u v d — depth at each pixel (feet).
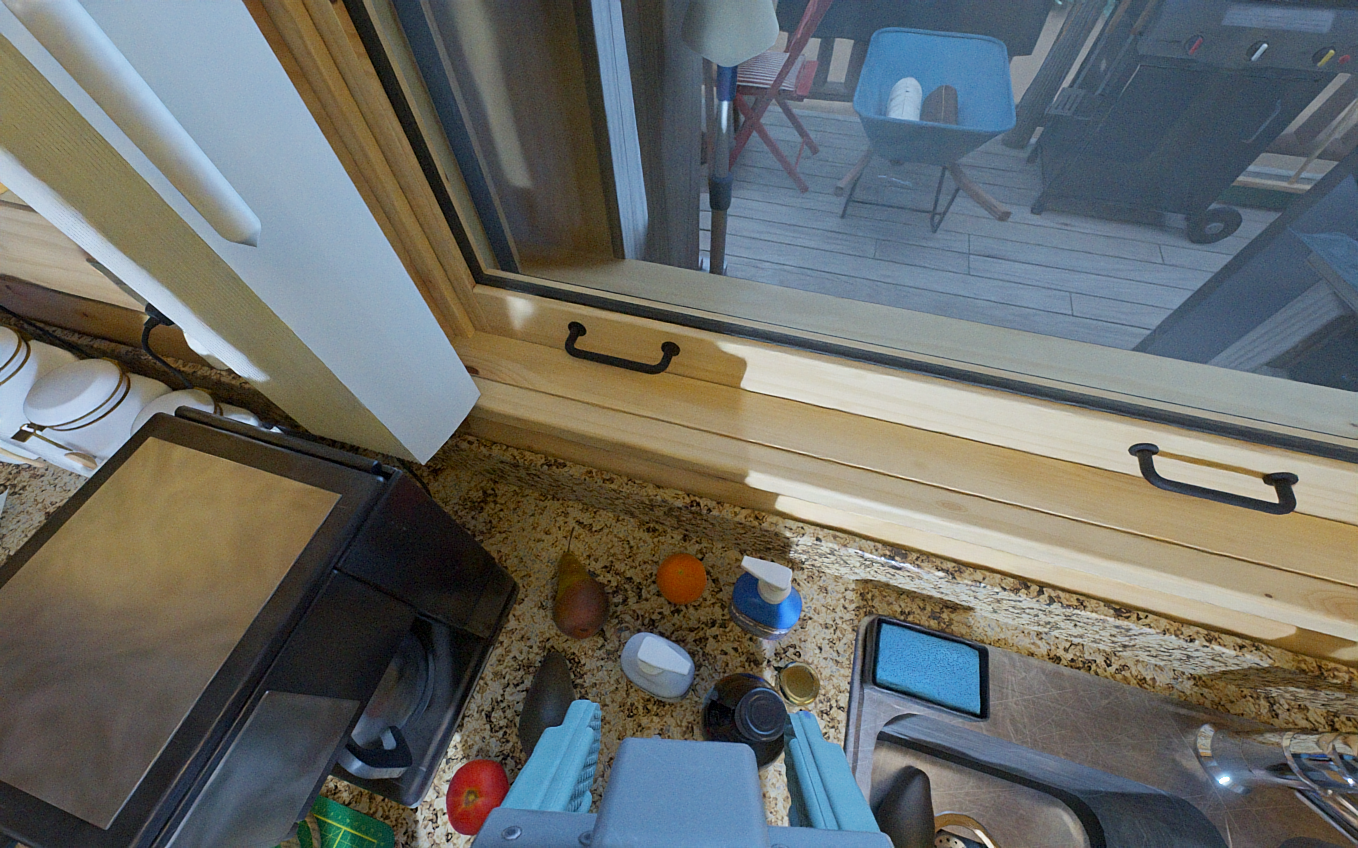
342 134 1.273
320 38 1.118
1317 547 1.414
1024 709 1.940
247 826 1.064
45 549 1.122
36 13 0.519
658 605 2.185
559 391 1.764
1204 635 1.770
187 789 0.929
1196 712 1.917
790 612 1.820
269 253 0.955
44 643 1.018
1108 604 1.833
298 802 1.192
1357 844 1.474
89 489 1.203
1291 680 1.783
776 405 1.710
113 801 0.880
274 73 0.868
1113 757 1.854
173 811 0.912
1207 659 1.840
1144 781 1.814
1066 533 1.453
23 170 0.848
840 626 2.122
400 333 1.297
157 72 0.734
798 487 1.562
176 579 1.082
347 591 1.184
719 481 2.032
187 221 0.833
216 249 0.883
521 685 2.035
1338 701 1.814
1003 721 1.921
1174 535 1.442
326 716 1.213
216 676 0.985
